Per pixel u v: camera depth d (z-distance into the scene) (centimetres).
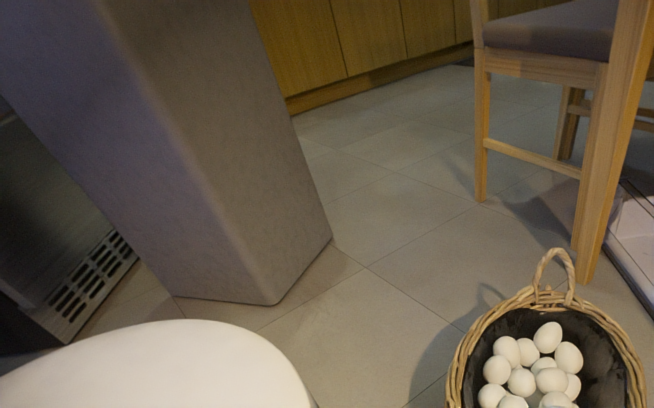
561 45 69.0
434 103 190.8
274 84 78.9
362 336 83.4
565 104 113.2
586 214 74.9
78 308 96.1
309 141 171.8
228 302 96.8
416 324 84.2
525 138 148.5
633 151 132.1
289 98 198.5
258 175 79.1
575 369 58.5
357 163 148.1
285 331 87.1
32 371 20.9
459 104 185.7
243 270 83.2
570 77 73.1
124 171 69.0
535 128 154.7
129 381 19.3
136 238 83.8
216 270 85.6
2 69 58.2
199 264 85.5
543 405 51.3
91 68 54.6
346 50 198.4
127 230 82.4
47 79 57.8
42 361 21.6
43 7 49.3
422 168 138.6
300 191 92.7
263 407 17.8
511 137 150.5
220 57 65.9
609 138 62.5
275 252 87.9
